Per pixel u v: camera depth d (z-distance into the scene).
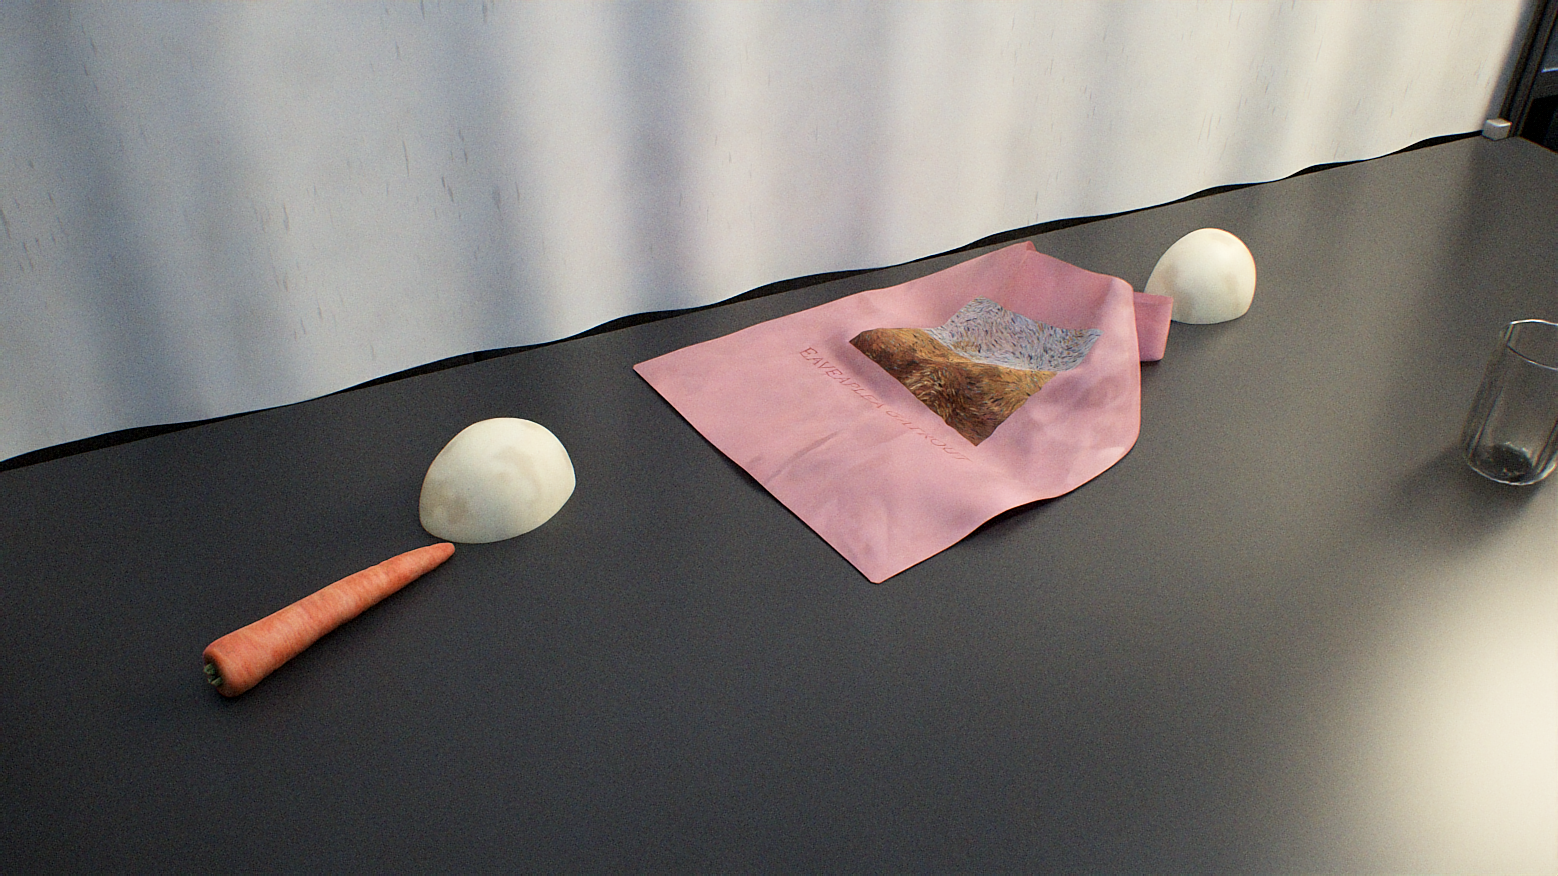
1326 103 1.303
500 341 1.028
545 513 0.859
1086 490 0.900
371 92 0.878
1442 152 1.380
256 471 0.899
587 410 0.966
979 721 0.730
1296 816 0.680
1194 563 0.841
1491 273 1.165
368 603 0.779
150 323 0.894
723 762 0.703
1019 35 1.093
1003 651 0.774
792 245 1.112
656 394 0.984
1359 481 0.914
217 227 0.873
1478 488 0.910
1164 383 1.009
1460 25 1.329
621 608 0.798
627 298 1.066
